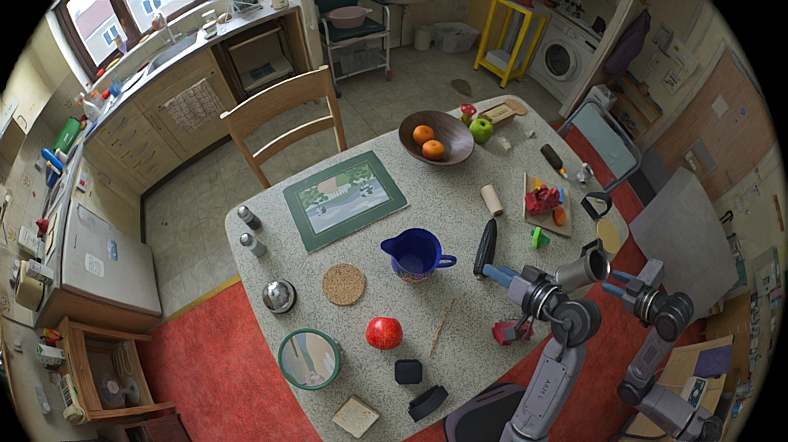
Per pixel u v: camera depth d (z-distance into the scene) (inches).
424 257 23.56
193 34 40.10
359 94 73.79
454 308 22.32
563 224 24.21
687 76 25.19
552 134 31.15
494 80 80.08
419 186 26.91
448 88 76.10
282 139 34.40
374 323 19.40
